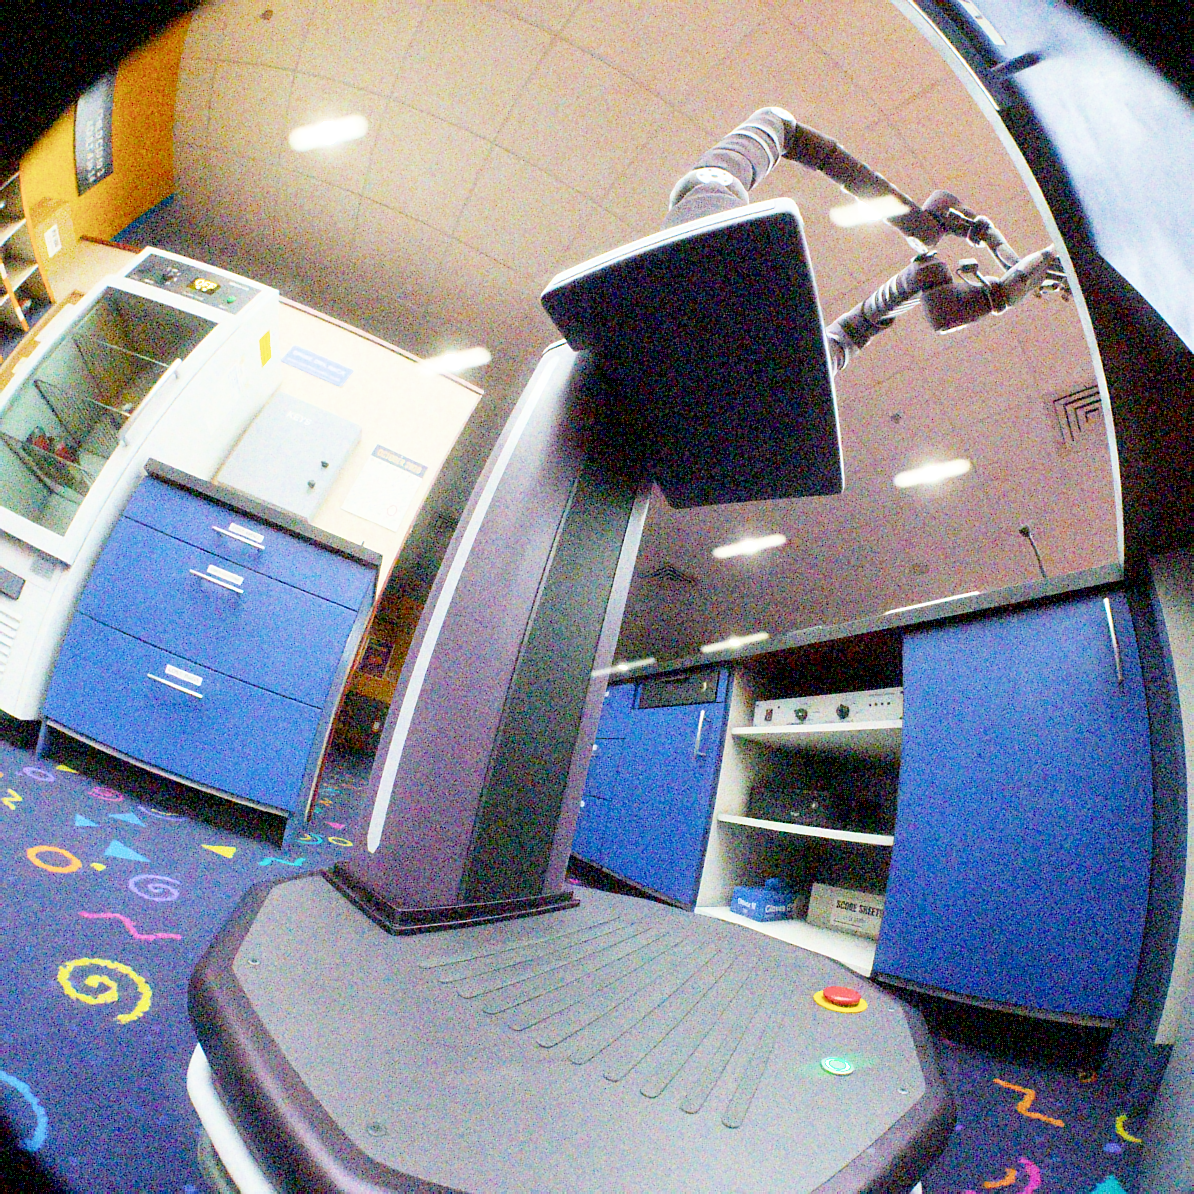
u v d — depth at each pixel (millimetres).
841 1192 84
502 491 429
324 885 312
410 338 2353
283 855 879
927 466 2558
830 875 1407
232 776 840
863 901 954
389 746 360
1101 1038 309
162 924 365
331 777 2481
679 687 1494
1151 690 433
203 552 851
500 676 395
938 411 2130
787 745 1297
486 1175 85
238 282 839
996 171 792
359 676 6812
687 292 385
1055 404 1687
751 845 1262
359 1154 76
